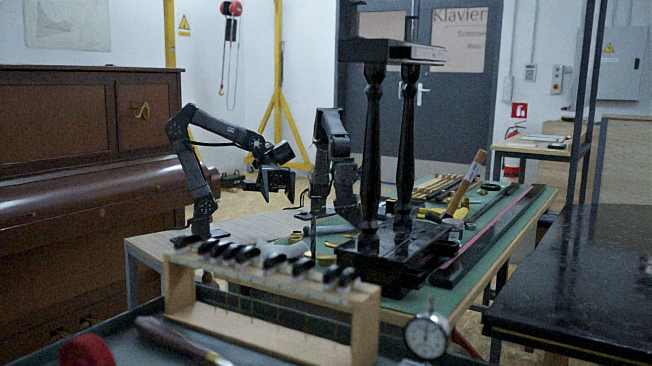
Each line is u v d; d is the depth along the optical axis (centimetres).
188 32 605.4
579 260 149.8
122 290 274.3
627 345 97.3
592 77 301.0
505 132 546.9
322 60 638.4
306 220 204.0
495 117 549.5
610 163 259.3
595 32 286.0
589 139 306.9
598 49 297.7
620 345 97.4
